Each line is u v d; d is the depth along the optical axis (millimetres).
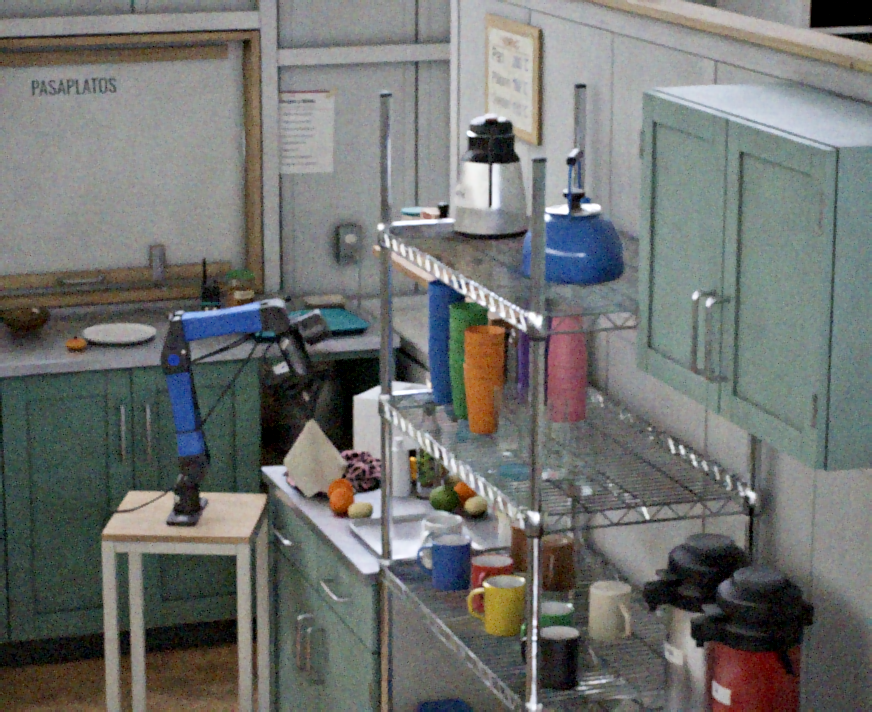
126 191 7827
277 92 7815
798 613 4238
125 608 7391
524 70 5627
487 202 5012
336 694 5749
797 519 4523
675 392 4994
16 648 7383
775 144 3856
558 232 4625
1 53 7597
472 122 5031
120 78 7744
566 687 4622
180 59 7773
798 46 4353
